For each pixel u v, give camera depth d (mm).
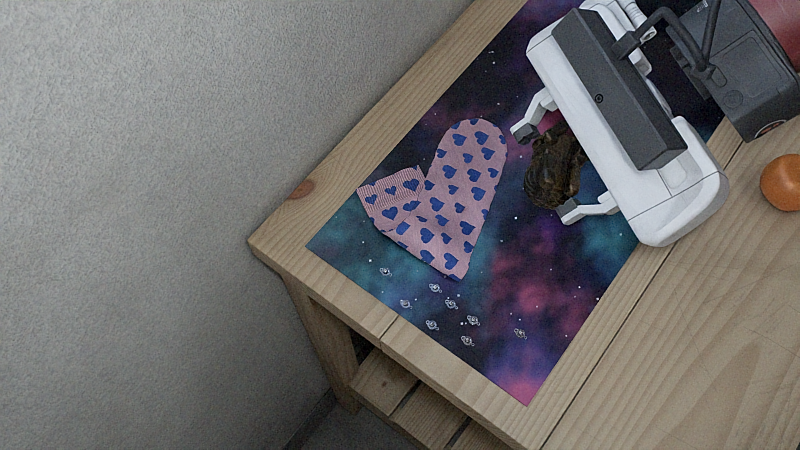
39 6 402
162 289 676
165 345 742
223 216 695
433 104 818
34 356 573
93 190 522
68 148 479
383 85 828
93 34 444
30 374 581
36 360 578
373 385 1255
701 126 791
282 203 766
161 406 814
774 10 466
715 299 697
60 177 488
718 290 702
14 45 403
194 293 732
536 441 640
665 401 653
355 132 806
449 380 669
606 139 544
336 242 739
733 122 488
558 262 720
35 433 634
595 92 487
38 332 560
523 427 647
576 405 654
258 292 860
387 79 828
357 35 715
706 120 794
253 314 884
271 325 953
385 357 1278
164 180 586
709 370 665
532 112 589
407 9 773
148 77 504
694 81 509
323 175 780
